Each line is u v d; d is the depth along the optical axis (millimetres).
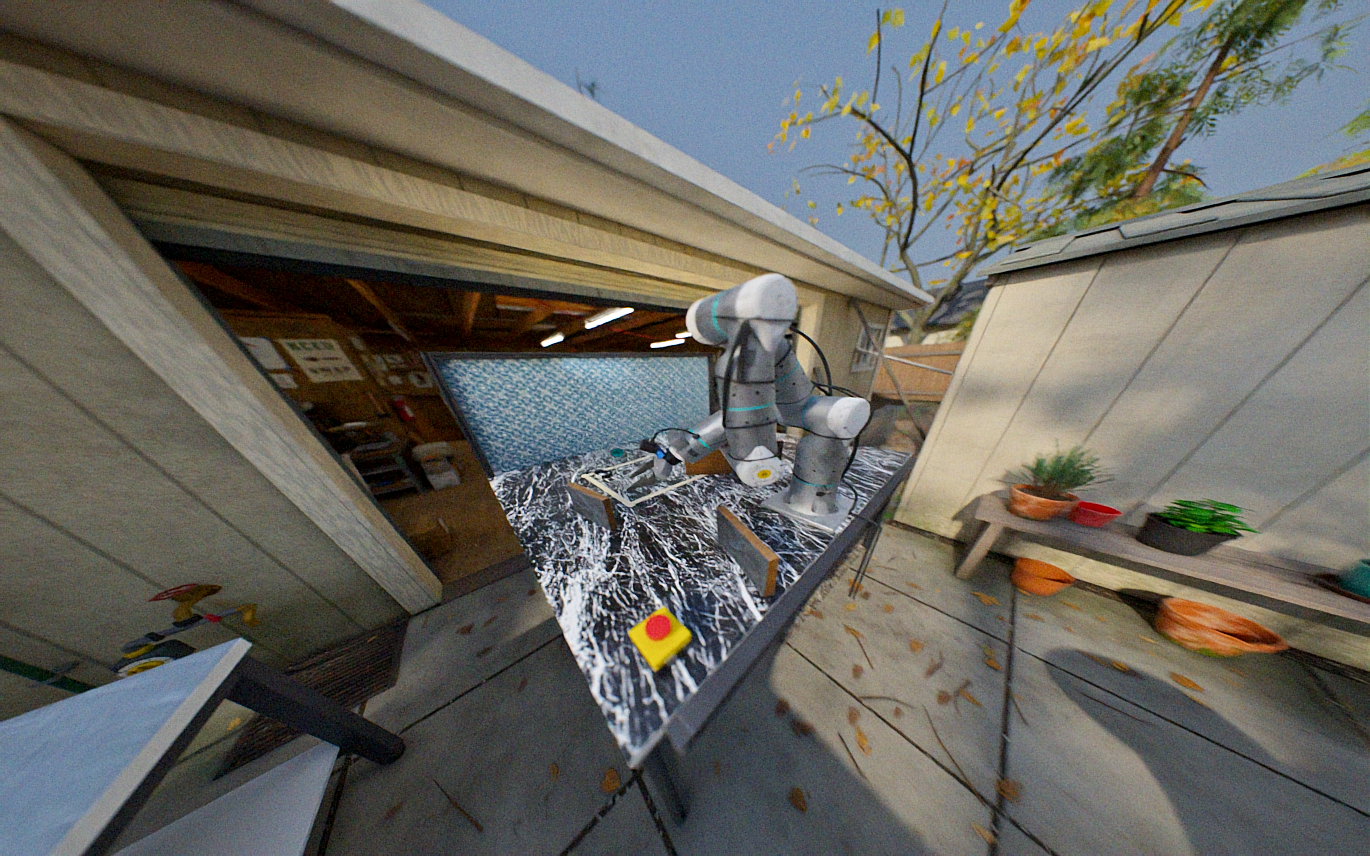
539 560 621
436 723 820
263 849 504
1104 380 983
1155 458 966
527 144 769
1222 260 772
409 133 721
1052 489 1023
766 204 1249
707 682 366
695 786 671
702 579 542
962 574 1247
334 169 721
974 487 1374
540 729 794
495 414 1114
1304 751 680
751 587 517
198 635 856
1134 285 878
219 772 733
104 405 648
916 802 631
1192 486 934
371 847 606
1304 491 805
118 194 658
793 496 767
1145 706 780
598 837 604
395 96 627
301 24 509
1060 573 1148
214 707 448
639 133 841
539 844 599
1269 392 790
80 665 745
